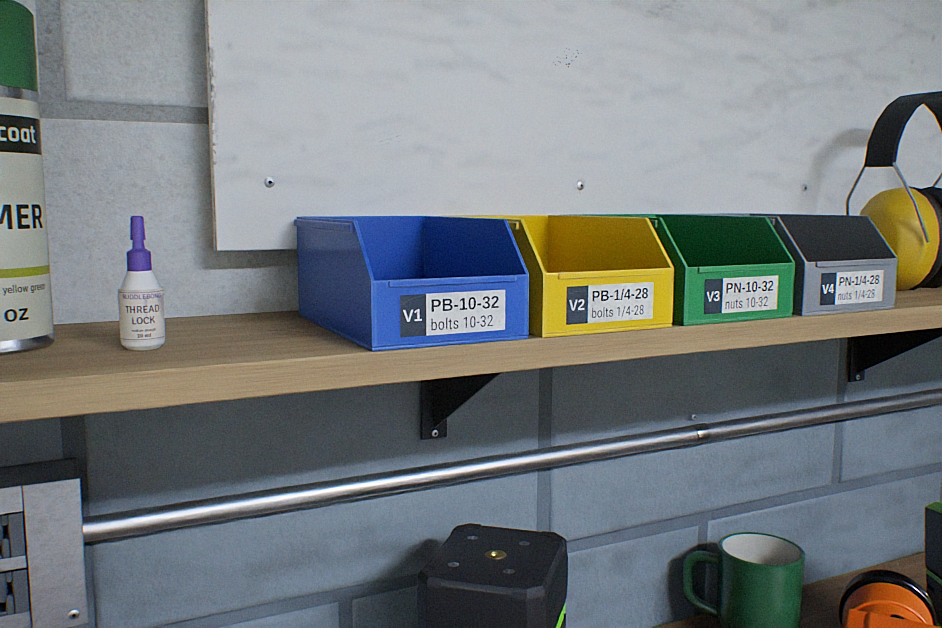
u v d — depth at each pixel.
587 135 0.728
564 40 0.707
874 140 0.788
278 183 0.615
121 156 0.595
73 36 0.572
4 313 0.466
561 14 0.703
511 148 0.697
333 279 0.540
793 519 0.947
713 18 0.774
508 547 0.656
